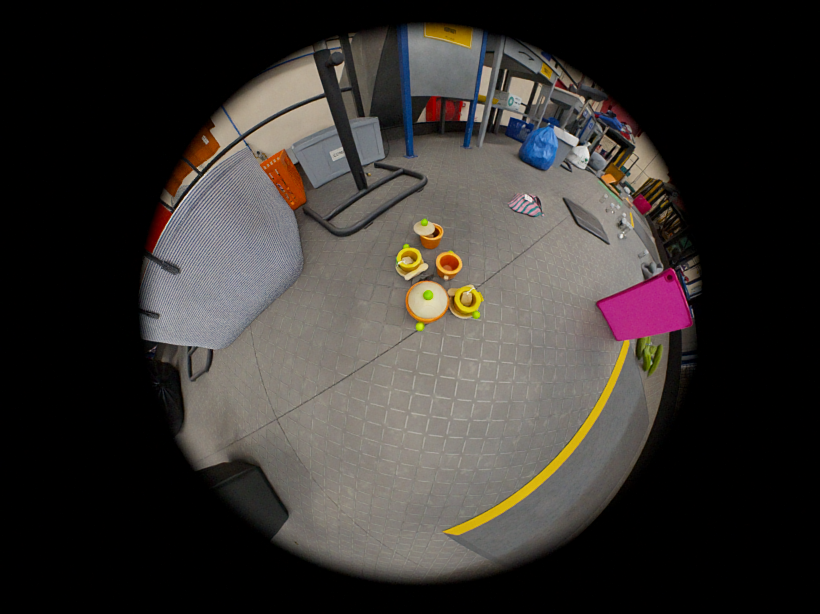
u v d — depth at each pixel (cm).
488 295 31.6
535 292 31.7
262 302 28.4
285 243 26.9
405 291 32.1
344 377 26.5
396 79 27.0
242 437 17.9
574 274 33.6
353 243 36.9
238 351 26.9
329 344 28.5
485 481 18.2
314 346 28.3
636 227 53.4
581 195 53.9
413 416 24.1
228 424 18.2
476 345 28.3
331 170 46.9
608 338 26.6
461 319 30.0
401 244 36.2
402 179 47.4
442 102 49.9
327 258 35.6
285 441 20.2
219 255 13.0
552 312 30.0
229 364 25.3
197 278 10.7
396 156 56.9
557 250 36.3
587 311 29.7
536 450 19.6
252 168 14.9
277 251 24.5
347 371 26.8
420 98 44.9
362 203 42.8
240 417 20.2
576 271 34.0
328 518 12.4
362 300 31.6
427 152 58.3
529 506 12.6
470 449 21.4
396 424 23.6
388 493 17.6
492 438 21.9
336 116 17.9
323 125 96.0
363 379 26.4
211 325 17.7
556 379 24.9
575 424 20.3
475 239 36.6
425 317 23.1
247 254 18.0
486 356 27.5
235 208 12.0
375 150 49.9
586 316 29.3
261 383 24.7
